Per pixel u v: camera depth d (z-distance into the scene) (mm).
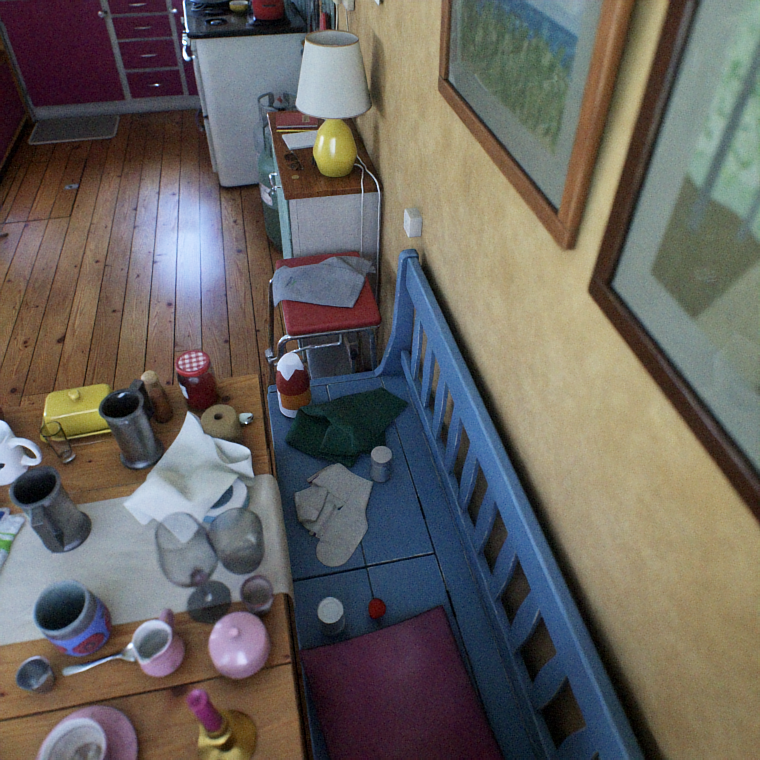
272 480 1100
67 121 3915
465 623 1208
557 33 675
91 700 824
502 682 1128
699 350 536
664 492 633
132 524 1022
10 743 782
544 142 758
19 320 2499
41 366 2310
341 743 976
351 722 990
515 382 995
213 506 1015
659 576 662
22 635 883
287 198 1734
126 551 986
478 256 1081
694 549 595
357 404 1568
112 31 3648
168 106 4072
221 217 3133
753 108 425
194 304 2604
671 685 664
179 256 2857
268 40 2826
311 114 1619
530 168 814
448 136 1147
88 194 3254
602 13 567
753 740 542
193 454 1126
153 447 1101
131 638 887
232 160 3203
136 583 948
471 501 1337
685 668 634
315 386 1669
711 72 459
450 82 1067
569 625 809
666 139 527
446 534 1350
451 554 1315
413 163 1415
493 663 1153
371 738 972
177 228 3031
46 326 2476
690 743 641
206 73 2862
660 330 589
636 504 689
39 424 1172
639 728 745
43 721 803
